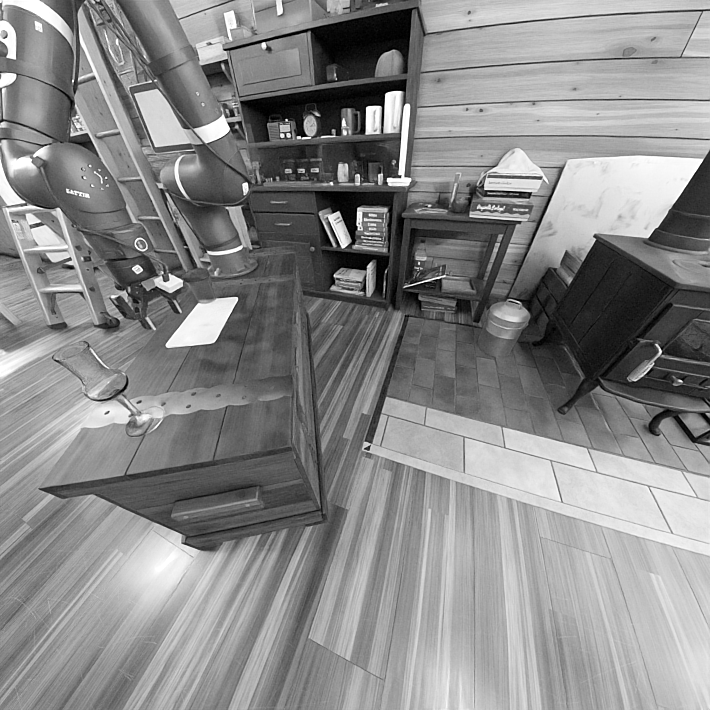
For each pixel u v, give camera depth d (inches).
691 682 16.42
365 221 52.91
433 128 50.15
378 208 50.72
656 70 35.09
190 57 17.19
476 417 37.34
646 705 15.88
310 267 64.43
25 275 98.00
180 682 17.96
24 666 17.97
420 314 62.85
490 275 51.13
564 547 24.46
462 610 21.22
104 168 14.76
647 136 39.88
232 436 14.75
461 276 65.87
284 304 28.05
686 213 27.54
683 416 35.42
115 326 61.43
